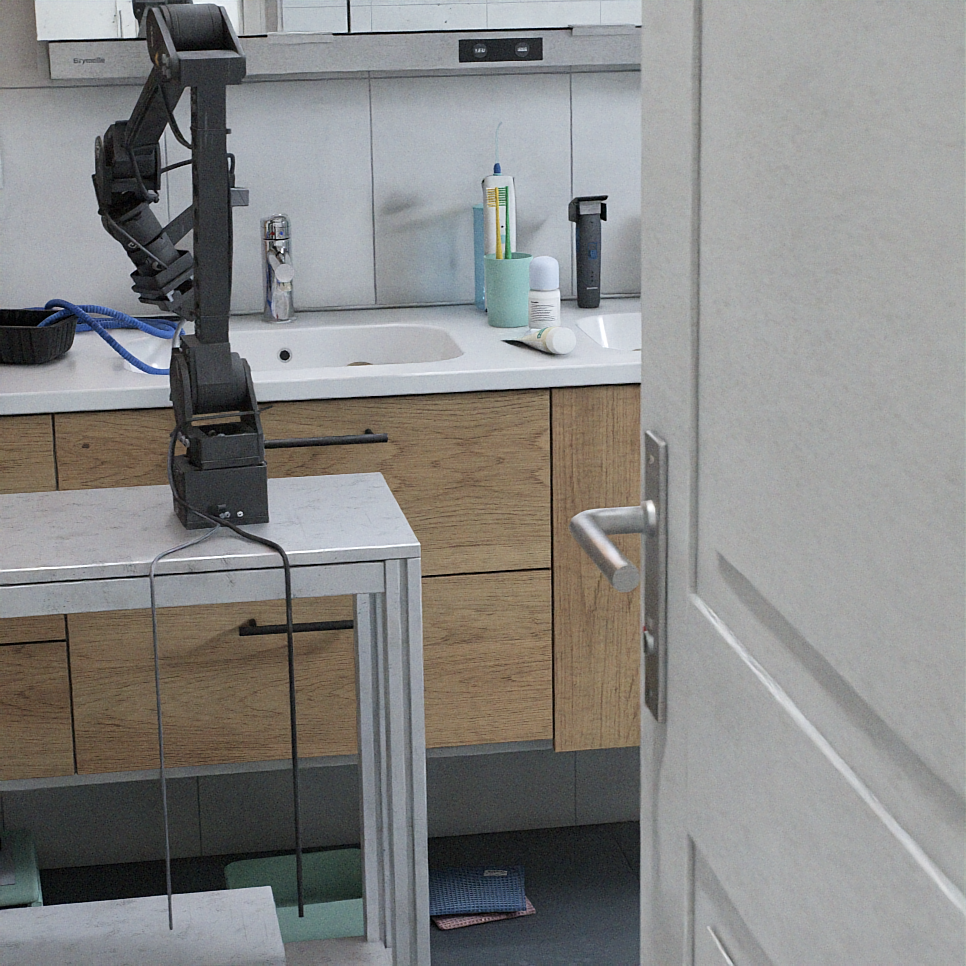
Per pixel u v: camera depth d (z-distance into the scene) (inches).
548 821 141.73
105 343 122.42
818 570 44.67
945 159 36.61
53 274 128.30
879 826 41.60
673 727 57.30
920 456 38.56
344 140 129.19
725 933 54.29
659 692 57.78
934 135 37.04
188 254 114.10
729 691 51.65
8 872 122.75
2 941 105.25
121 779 117.07
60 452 111.56
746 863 51.03
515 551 116.77
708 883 55.67
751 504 49.22
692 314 53.39
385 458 114.40
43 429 111.14
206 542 97.52
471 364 115.09
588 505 116.82
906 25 38.04
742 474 49.80
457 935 127.28
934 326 37.54
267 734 116.96
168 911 97.59
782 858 48.10
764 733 48.94
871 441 41.05
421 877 100.59
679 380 54.63
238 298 130.40
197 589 95.61
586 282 130.10
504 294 124.36
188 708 115.90
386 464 114.48
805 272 44.40
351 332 126.23
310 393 112.44
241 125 128.02
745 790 50.76
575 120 131.13
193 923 106.78
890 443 40.03
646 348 57.87
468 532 116.09
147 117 106.35
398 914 100.83
